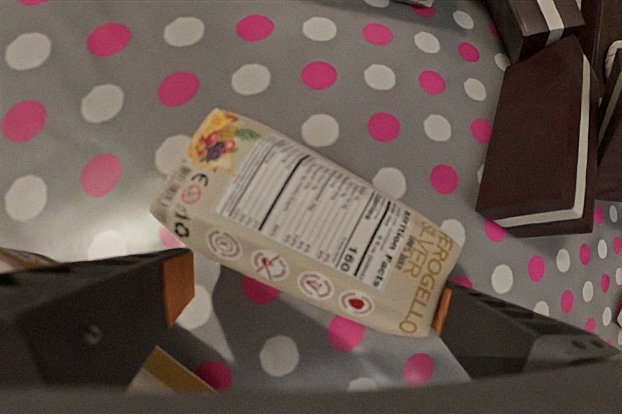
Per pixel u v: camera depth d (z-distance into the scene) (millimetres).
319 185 68
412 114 122
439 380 146
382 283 83
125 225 58
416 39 115
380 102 111
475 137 145
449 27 125
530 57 128
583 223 126
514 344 75
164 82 55
